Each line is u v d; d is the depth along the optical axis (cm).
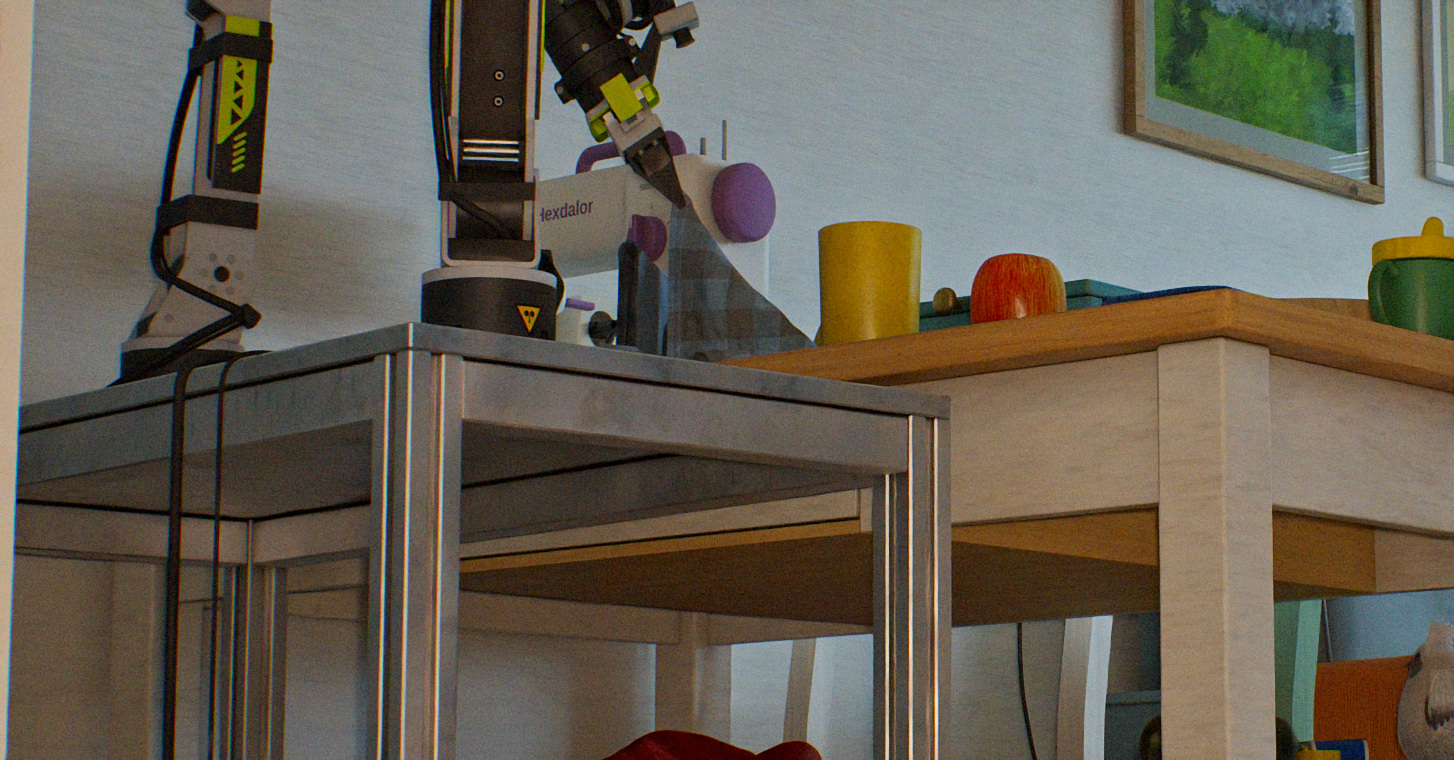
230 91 272.6
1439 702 300.8
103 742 317.2
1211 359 243.0
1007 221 431.4
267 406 220.8
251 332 335.3
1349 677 399.4
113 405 233.7
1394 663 396.8
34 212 316.7
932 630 239.4
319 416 216.5
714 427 226.9
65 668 314.7
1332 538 313.3
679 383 225.0
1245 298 241.8
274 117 340.1
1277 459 250.2
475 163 248.4
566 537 283.4
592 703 366.8
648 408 223.1
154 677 312.2
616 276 375.7
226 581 298.4
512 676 358.1
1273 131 479.1
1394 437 263.0
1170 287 457.8
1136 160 454.5
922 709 237.4
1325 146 489.3
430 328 211.2
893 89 416.2
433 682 208.9
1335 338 250.5
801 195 401.1
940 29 424.4
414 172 354.0
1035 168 437.0
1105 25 451.8
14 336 145.0
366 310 347.1
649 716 373.3
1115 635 441.0
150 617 312.7
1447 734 300.5
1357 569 316.1
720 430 227.2
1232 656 239.9
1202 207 465.5
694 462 255.8
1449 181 514.3
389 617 209.6
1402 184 506.8
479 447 254.1
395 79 353.1
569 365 218.5
